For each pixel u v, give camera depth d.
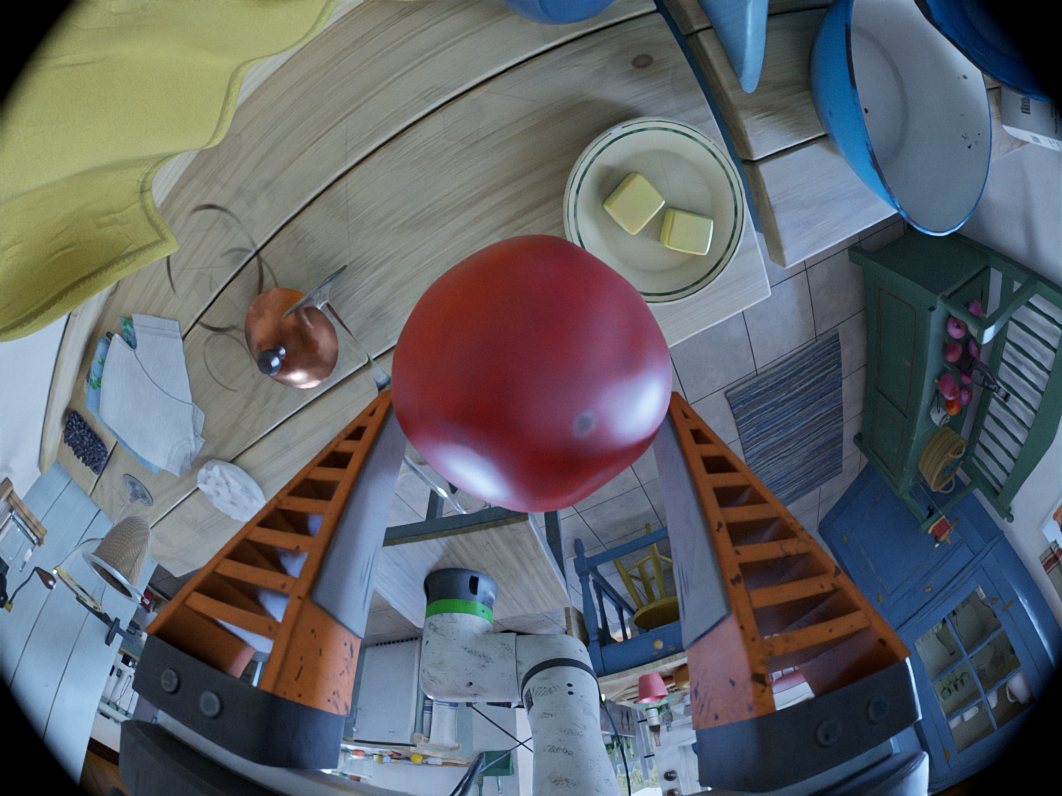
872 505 1.647
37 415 0.236
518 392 0.063
